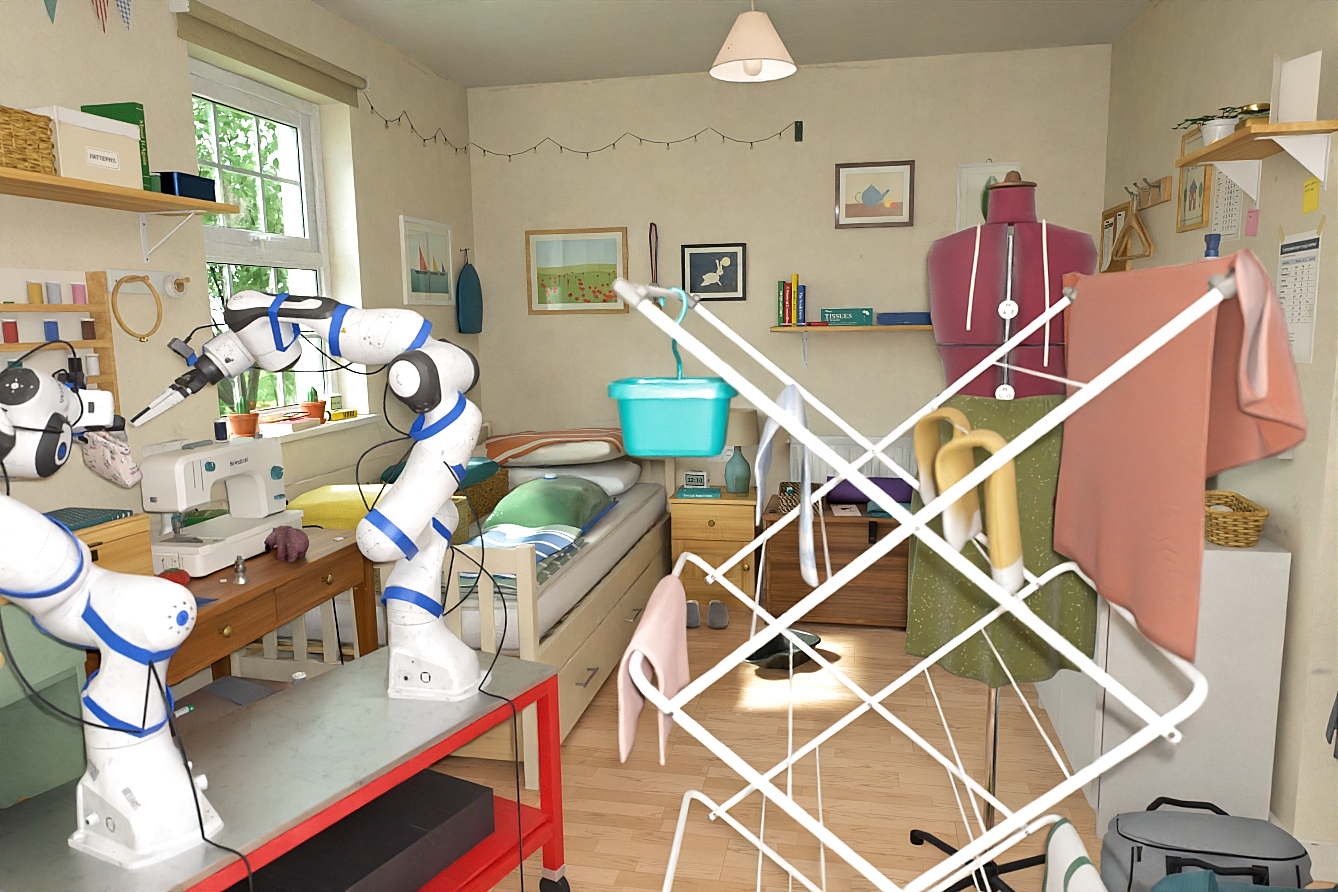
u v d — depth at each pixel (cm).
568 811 247.7
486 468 359.6
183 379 191.7
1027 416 183.4
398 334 178.3
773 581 389.1
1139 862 197.1
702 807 248.7
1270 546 218.2
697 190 424.4
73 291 218.7
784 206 417.6
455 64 397.3
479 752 270.6
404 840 178.0
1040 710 305.1
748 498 409.1
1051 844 144.5
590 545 325.0
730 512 406.0
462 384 182.8
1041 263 178.9
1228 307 97.9
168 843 133.9
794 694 321.0
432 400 174.9
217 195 293.4
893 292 413.5
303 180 336.4
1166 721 95.1
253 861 136.6
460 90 432.2
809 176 413.5
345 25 336.0
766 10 332.6
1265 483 231.1
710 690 325.5
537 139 435.9
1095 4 331.8
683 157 423.4
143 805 133.1
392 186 371.2
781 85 410.2
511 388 456.9
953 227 404.4
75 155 198.9
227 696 213.7
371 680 195.7
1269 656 216.6
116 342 234.9
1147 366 105.8
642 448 134.8
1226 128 233.4
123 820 132.4
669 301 434.6
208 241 284.8
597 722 301.5
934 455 128.6
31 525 120.4
